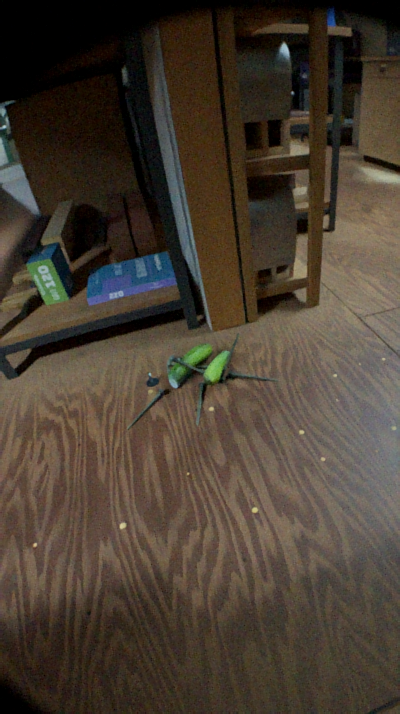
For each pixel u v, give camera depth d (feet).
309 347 3.473
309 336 3.604
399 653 1.638
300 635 1.741
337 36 3.693
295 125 4.380
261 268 3.628
